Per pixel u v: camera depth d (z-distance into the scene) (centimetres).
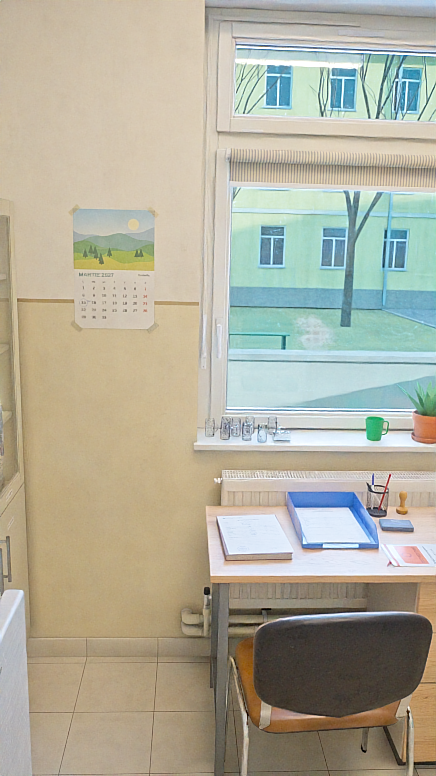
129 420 259.4
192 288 249.7
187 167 240.3
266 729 180.6
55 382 254.9
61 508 265.9
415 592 207.8
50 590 273.2
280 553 208.9
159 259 246.9
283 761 225.2
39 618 275.7
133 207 242.4
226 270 267.9
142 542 270.6
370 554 214.5
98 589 274.2
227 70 250.5
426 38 251.4
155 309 250.7
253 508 249.9
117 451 261.9
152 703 252.3
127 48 230.9
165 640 279.7
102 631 278.4
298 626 164.5
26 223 241.8
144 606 276.8
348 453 266.6
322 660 167.3
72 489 264.4
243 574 199.5
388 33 250.4
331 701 172.4
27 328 250.0
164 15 229.2
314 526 232.5
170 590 275.8
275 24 248.1
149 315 251.0
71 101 233.7
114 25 229.1
